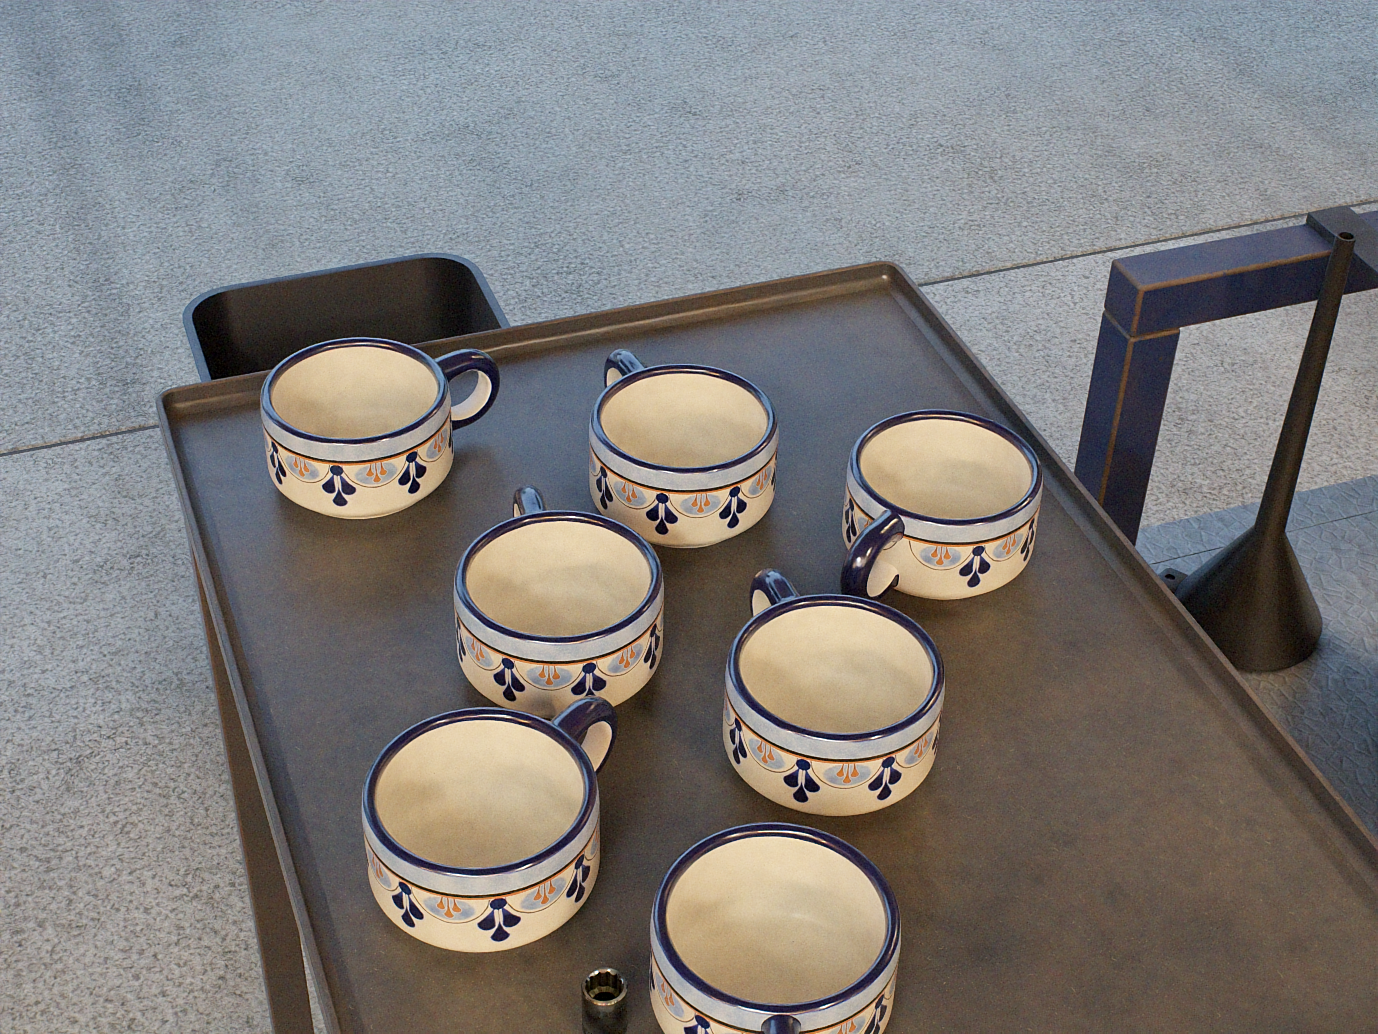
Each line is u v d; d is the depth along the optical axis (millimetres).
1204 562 1508
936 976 853
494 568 994
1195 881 897
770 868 852
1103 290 2767
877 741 882
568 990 842
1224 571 1417
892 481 1089
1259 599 1404
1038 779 943
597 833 859
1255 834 920
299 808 917
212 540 1062
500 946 842
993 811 927
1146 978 855
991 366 2618
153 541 2302
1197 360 2641
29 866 1925
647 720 967
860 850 907
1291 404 1333
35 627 2185
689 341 1218
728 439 1115
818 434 1149
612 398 1079
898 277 1264
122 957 1845
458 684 983
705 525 1046
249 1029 1787
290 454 1050
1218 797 937
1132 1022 837
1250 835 920
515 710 888
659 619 961
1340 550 1523
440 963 852
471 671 960
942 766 948
